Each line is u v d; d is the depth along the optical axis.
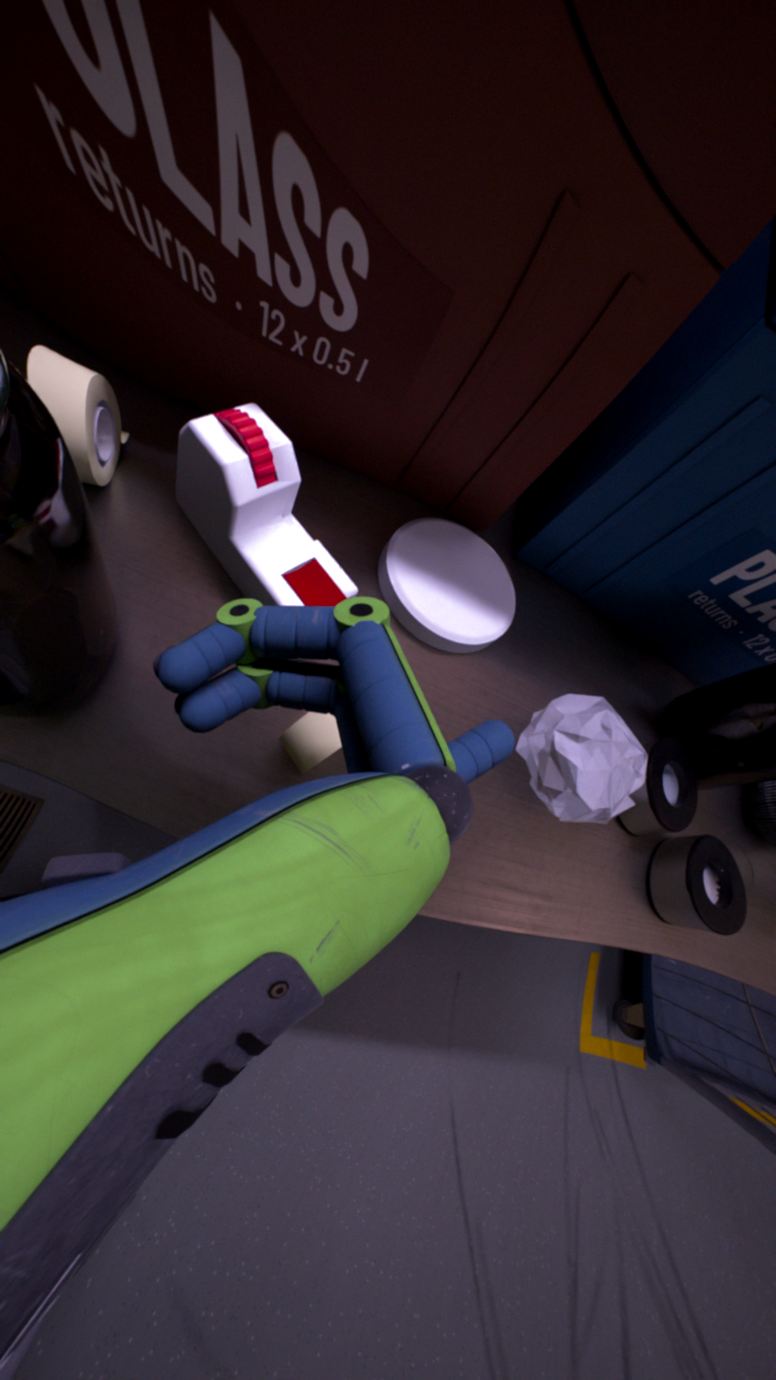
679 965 1.166
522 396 0.211
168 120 0.171
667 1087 1.216
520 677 0.298
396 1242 0.864
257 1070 0.840
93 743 0.189
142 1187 0.748
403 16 0.144
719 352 0.183
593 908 0.267
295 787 0.076
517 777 0.274
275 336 0.211
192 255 0.193
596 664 0.334
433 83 0.148
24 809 0.824
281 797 0.072
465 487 0.284
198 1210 0.767
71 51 0.172
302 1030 0.900
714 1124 1.239
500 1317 0.912
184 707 0.124
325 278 0.184
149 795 0.194
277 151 0.164
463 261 0.169
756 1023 0.930
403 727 0.096
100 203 0.194
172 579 0.229
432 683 0.270
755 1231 1.189
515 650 0.304
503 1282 0.925
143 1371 0.731
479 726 0.158
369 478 0.304
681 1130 1.191
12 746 0.173
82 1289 0.719
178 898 0.054
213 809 0.204
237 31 0.155
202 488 0.206
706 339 0.195
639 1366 0.998
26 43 0.176
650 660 0.370
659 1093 1.199
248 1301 0.775
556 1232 0.989
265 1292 0.783
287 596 0.215
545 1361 0.930
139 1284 0.736
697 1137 1.204
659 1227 1.089
